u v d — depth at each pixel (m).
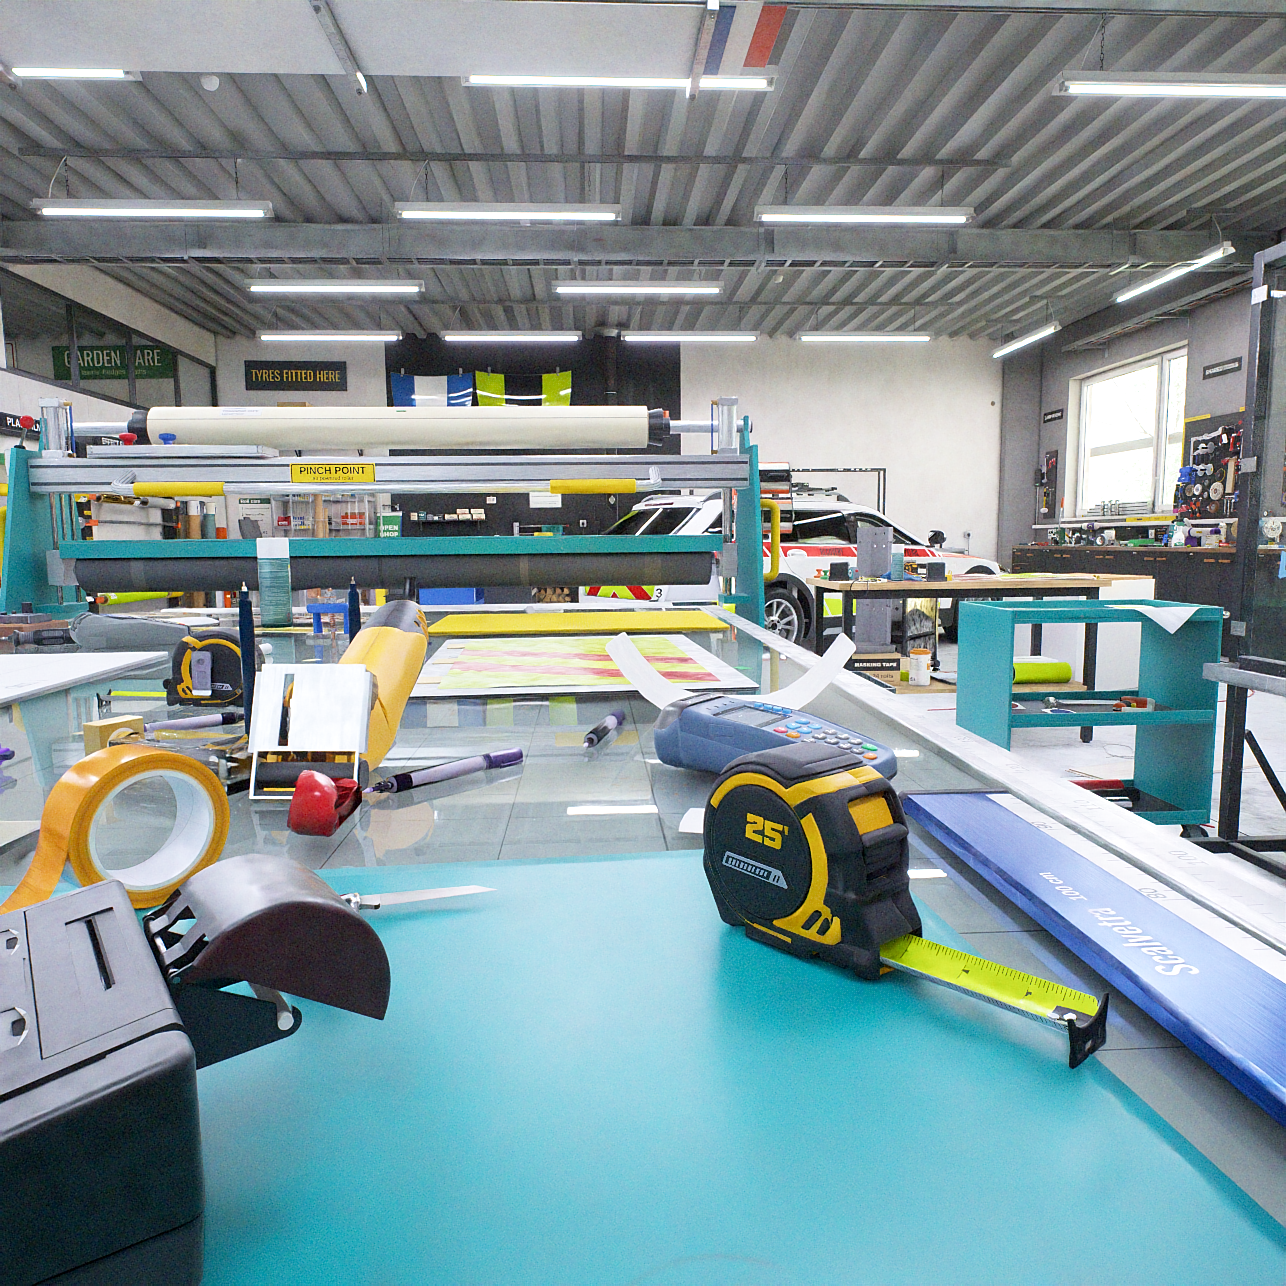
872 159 6.438
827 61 5.136
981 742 0.787
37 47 3.307
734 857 0.403
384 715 0.715
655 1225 0.236
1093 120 5.901
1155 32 4.864
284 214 7.424
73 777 0.436
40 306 10.382
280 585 1.869
